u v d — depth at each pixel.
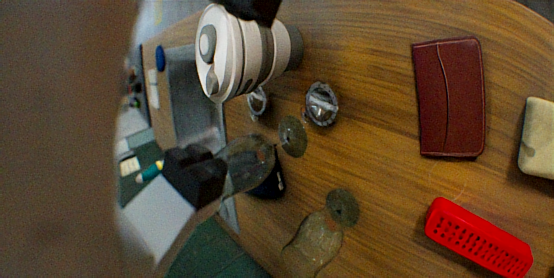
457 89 0.144
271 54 0.204
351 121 0.243
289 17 0.261
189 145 0.065
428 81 0.165
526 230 0.101
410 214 0.216
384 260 0.256
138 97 1.641
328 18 0.225
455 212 0.160
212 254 0.547
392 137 0.212
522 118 0.101
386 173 0.228
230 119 0.425
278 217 0.401
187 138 0.794
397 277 0.246
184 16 2.407
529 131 0.088
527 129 0.091
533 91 0.085
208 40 0.176
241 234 0.555
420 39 0.164
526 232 0.100
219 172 0.061
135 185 0.775
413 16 0.161
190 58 0.493
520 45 0.087
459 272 0.175
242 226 0.533
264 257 0.500
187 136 0.793
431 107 0.169
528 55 0.082
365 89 0.220
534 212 0.092
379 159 0.230
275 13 0.054
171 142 0.853
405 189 0.214
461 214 0.157
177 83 0.704
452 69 0.143
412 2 0.157
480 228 0.137
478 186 0.150
